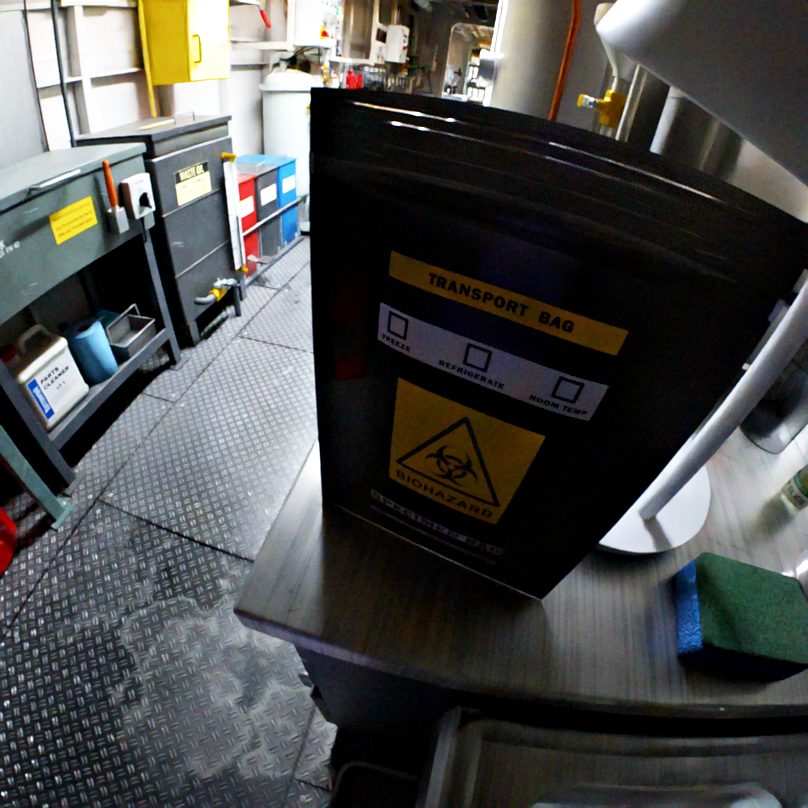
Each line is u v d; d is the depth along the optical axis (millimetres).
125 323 1487
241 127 2382
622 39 119
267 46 1930
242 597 205
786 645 170
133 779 654
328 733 816
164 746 726
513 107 763
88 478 1208
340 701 399
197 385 1591
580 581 232
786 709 169
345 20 3130
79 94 1164
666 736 199
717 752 188
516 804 175
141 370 1618
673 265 84
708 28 89
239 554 1116
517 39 677
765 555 251
